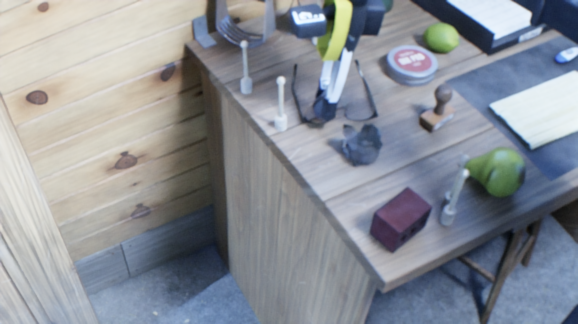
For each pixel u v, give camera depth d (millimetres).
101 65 1152
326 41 819
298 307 1216
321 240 962
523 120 811
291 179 983
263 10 1142
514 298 1376
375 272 771
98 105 1230
